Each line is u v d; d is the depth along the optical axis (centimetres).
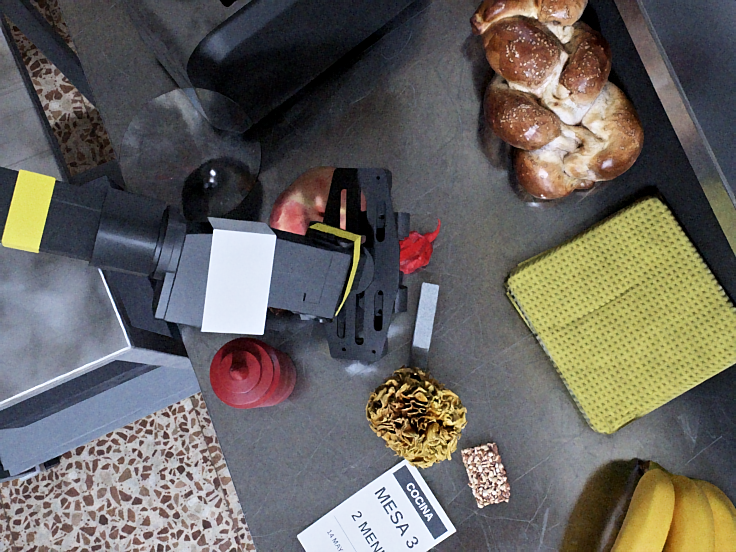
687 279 78.9
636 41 70.2
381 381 78.8
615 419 76.7
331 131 82.9
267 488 77.2
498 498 76.0
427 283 78.8
